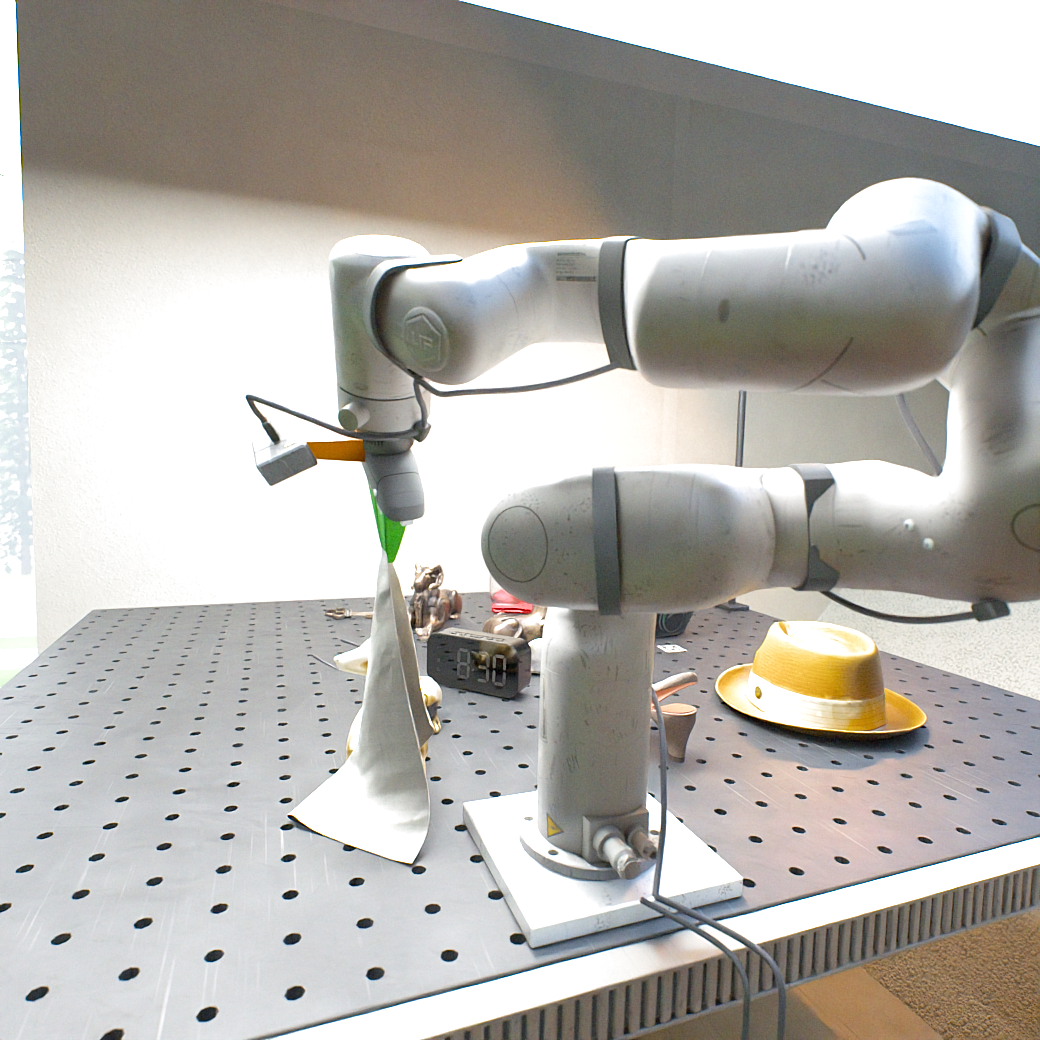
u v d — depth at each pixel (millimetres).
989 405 347
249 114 1681
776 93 2154
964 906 567
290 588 1808
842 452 2361
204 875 542
